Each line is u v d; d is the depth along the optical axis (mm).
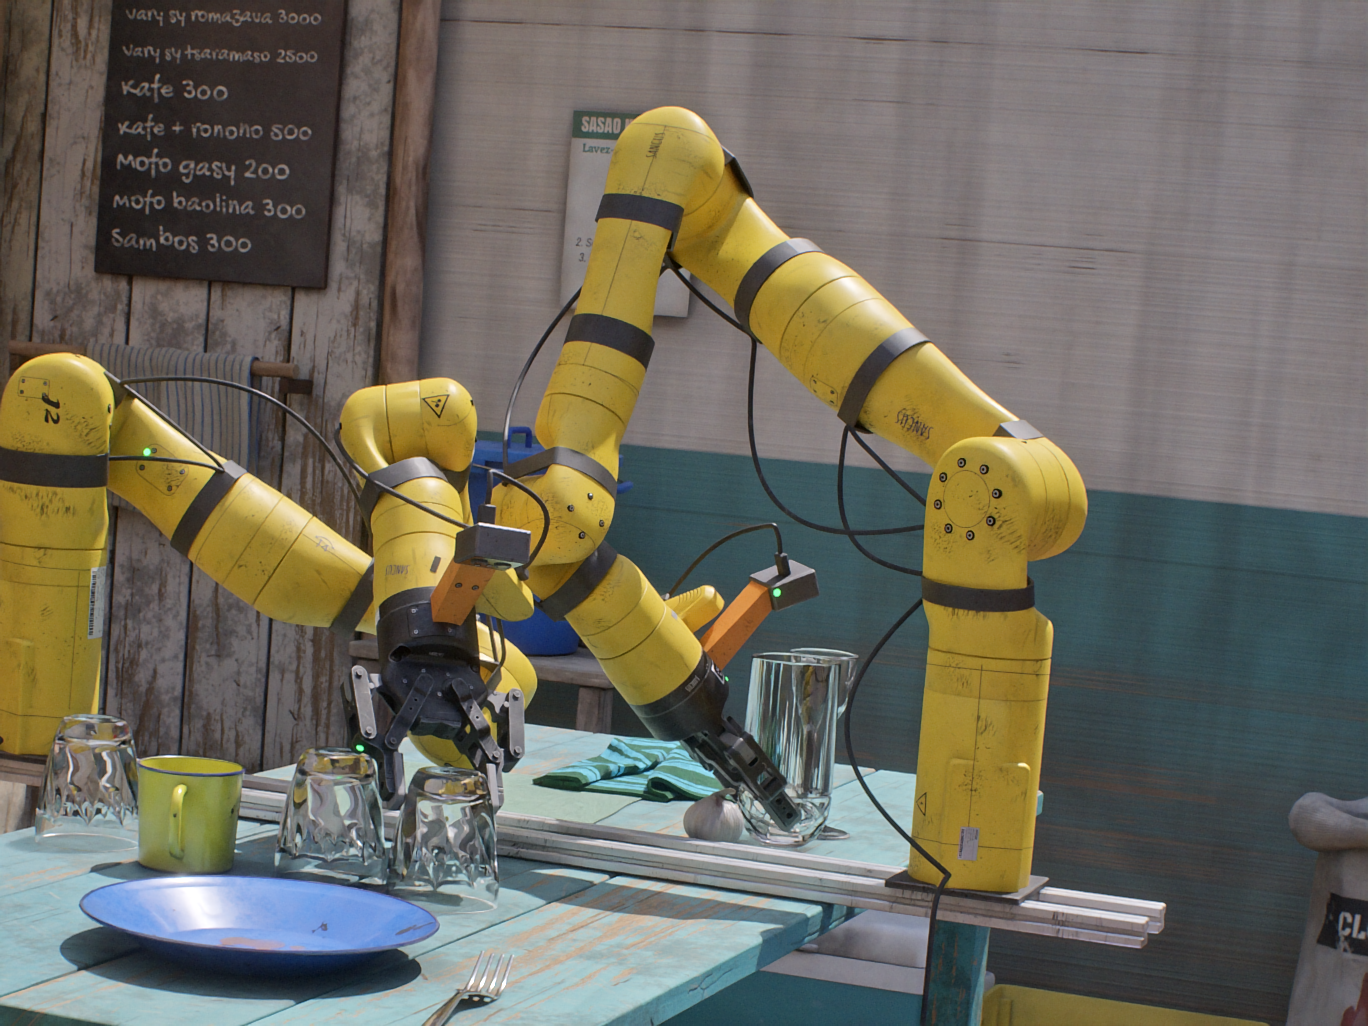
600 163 4626
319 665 4839
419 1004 1860
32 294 4984
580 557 2352
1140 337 4372
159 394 4794
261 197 4796
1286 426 4305
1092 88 4368
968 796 2241
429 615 2228
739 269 2438
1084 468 4416
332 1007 1834
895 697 4542
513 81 4691
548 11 4661
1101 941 2218
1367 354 4256
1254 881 4368
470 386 4755
